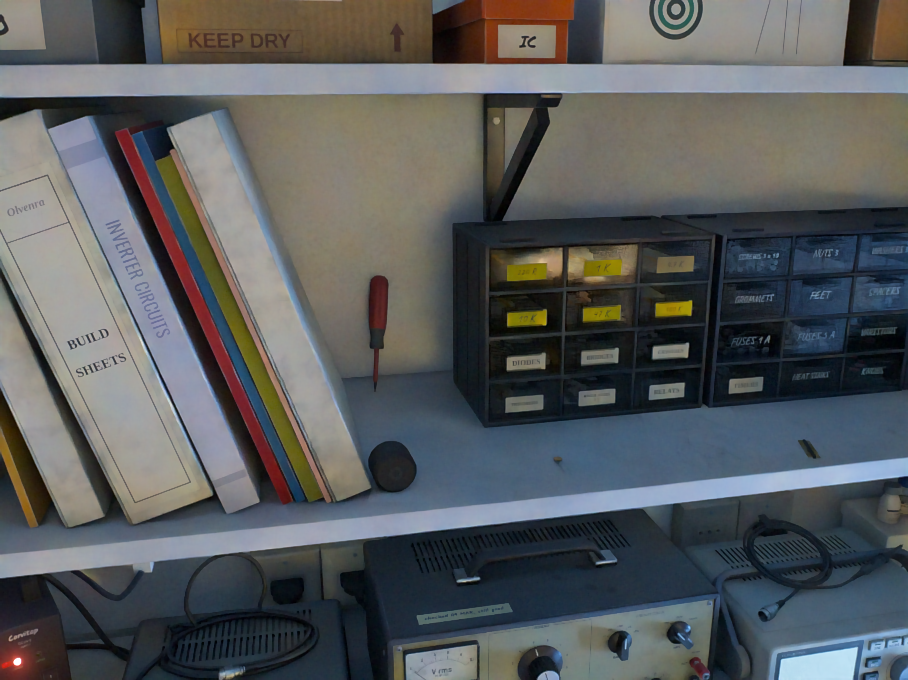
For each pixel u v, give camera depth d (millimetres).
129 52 690
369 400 927
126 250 603
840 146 1059
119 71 545
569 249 968
